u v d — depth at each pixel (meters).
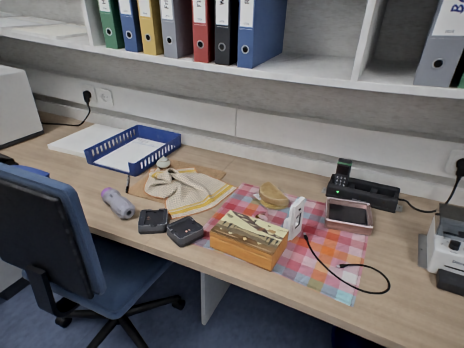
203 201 1.286
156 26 1.227
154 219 1.154
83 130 1.799
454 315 0.907
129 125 1.836
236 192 1.357
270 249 0.984
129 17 1.232
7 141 1.647
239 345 1.640
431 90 0.934
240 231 1.049
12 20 1.658
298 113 1.433
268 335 1.686
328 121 1.370
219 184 1.399
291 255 1.058
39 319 1.767
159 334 1.684
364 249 1.093
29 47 1.920
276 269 1.008
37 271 1.180
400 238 1.145
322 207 1.280
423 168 1.280
